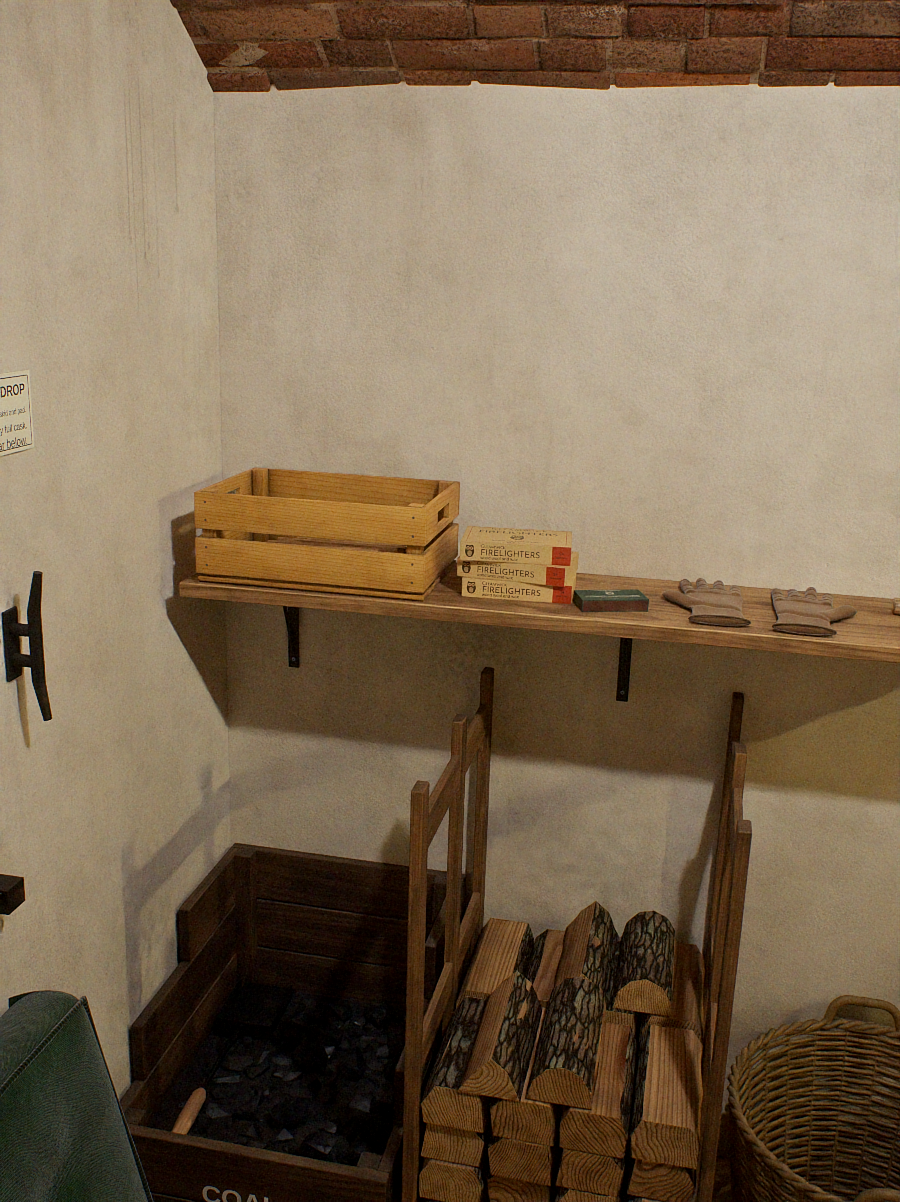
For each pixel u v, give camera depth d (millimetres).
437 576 2019
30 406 1593
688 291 1993
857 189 1897
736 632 1827
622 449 2087
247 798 2440
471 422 2132
